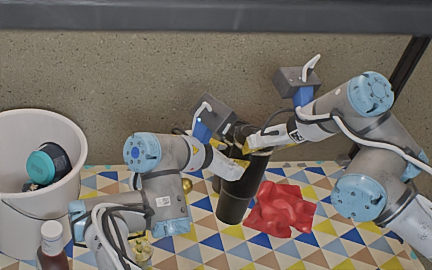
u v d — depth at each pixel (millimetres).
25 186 1059
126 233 605
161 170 647
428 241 531
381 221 552
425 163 557
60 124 1006
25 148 1072
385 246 1109
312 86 726
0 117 993
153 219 633
